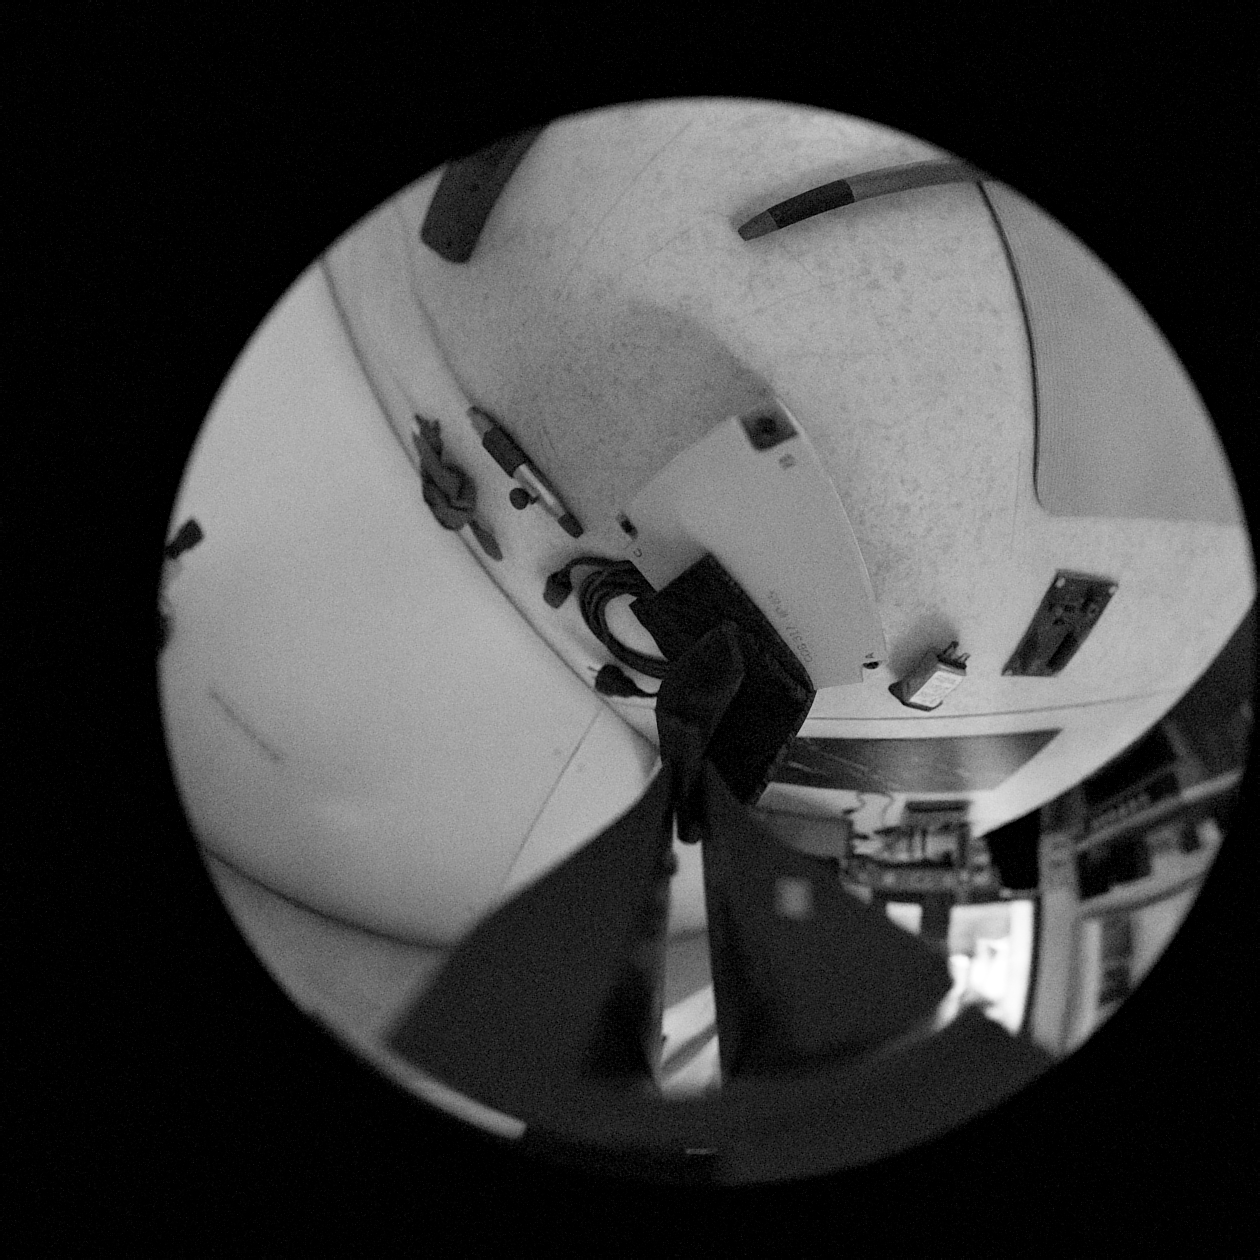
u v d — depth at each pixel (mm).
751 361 76
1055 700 120
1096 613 68
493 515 186
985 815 330
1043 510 63
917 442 77
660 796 57
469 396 104
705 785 64
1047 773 182
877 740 241
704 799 64
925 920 1123
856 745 260
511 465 127
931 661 139
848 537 72
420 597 188
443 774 190
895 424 76
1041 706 131
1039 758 171
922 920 1136
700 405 96
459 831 187
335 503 96
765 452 63
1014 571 90
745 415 62
